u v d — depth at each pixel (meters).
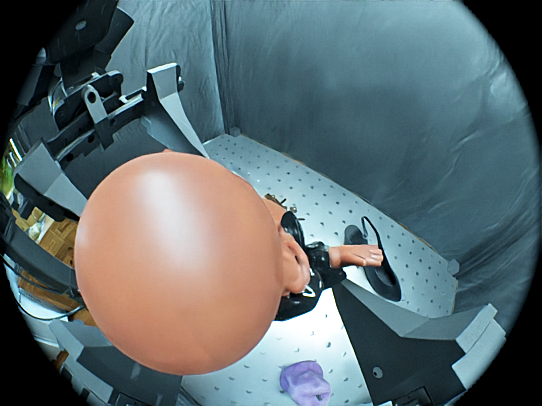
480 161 0.159
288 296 0.054
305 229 0.452
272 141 0.664
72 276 0.140
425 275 0.325
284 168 0.612
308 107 0.461
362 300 0.054
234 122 0.750
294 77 0.418
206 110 0.641
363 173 0.464
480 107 0.106
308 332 0.282
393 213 0.453
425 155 0.286
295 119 0.521
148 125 0.106
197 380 0.190
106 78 0.052
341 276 0.064
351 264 0.058
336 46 0.273
